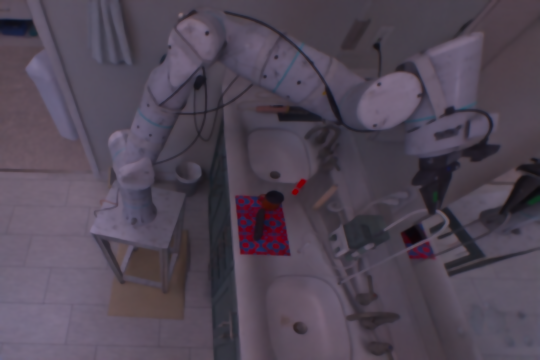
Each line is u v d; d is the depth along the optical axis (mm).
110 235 1201
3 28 3001
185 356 1771
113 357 1763
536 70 623
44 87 2059
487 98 719
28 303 1900
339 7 1214
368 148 1153
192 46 535
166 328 1843
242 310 1010
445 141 511
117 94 1630
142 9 1237
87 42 1370
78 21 1286
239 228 1153
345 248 1019
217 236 1654
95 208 2231
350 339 994
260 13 1241
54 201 2253
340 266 1088
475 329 603
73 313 1876
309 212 1192
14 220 2173
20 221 2170
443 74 462
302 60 557
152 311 1880
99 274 1995
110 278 1984
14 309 1881
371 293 977
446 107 483
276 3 1206
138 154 786
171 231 1214
